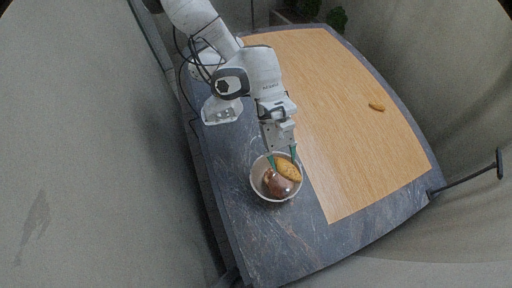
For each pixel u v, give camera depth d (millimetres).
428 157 807
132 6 1102
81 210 312
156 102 1138
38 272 135
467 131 736
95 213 362
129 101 714
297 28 1162
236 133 874
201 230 1279
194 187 1527
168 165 1066
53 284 158
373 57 1410
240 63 365
